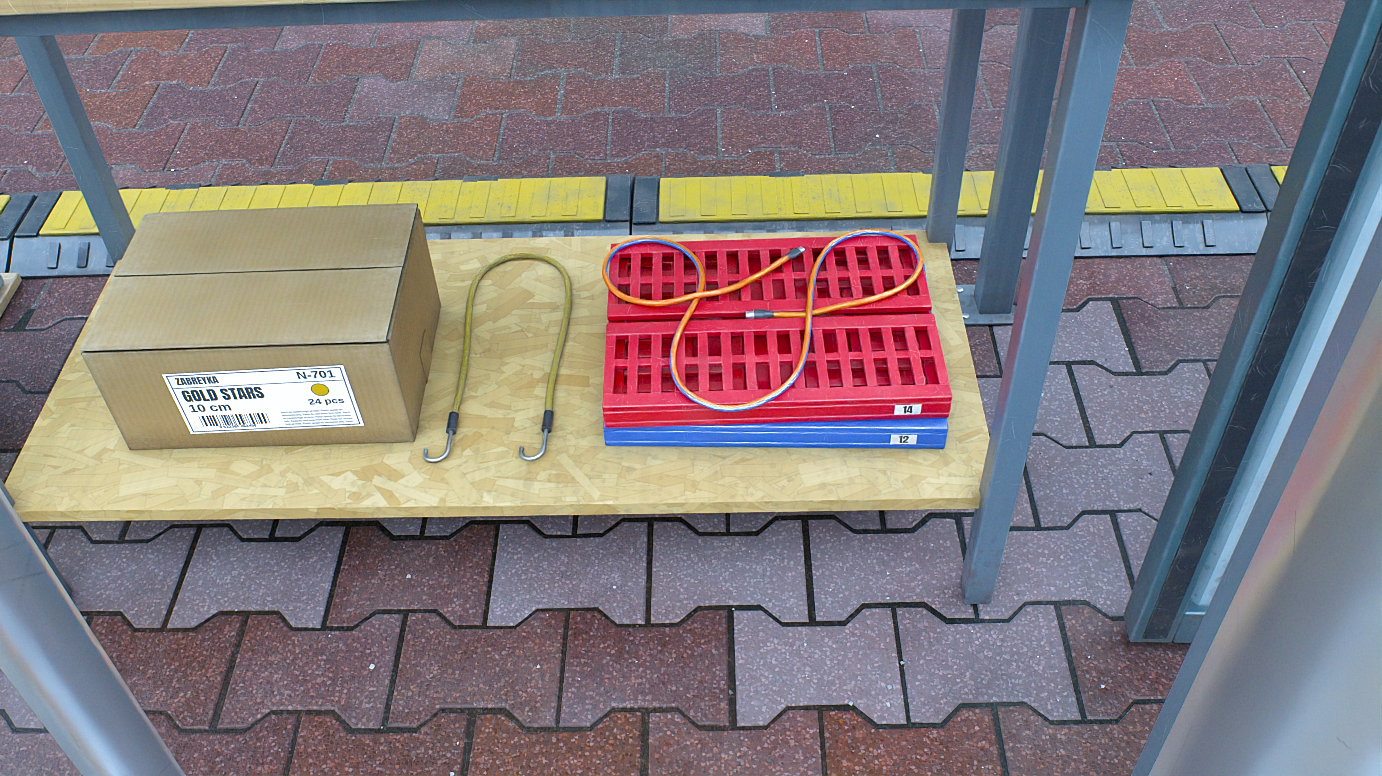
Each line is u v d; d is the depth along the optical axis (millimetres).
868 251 1619
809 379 1478
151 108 2387
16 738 1433
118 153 2281
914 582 1559
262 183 2151
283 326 1401
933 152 2210
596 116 2318
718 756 1398
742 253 1623
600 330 1633
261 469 1477
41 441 1519
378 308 1417
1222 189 2035
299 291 1443
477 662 1492
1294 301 1080
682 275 1595
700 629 1517
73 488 1464
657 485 1444
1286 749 78
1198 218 2001
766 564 1584
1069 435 1723
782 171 2180
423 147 2265
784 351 1528
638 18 2572
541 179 2104
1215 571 1377
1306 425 832
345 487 1454
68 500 1451
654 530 1628
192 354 1393
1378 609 66
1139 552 1579
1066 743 1396
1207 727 85
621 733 1421
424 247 1582
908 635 1503
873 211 2017
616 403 1436
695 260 1605
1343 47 930
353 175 2208
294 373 1415
